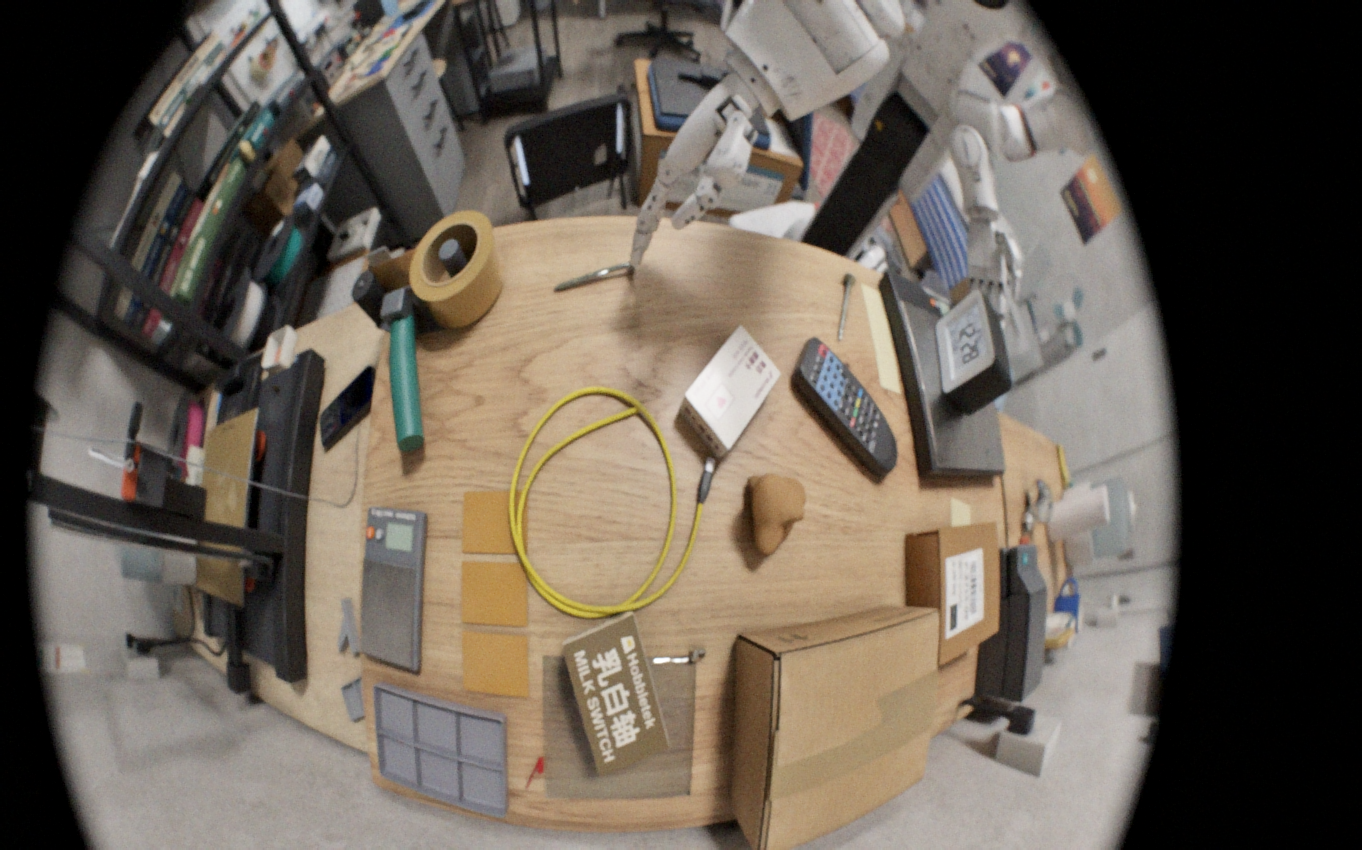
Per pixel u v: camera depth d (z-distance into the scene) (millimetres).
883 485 320
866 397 308
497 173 1321
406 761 298
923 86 193
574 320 346
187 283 245
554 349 343
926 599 268
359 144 736
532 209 1147
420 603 309
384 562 303
